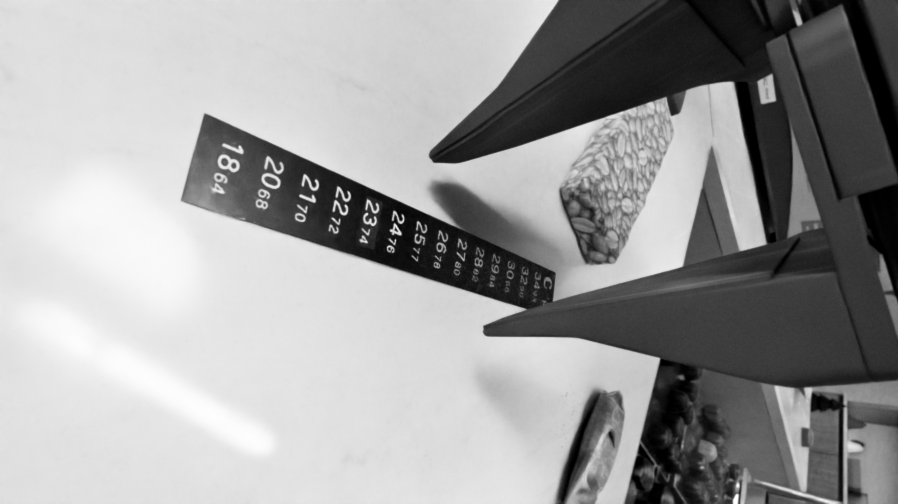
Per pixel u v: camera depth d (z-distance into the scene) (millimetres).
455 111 144
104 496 75
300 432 102
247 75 95
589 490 185
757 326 84
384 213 121
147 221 81
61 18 72
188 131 86
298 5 104
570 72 99
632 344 99
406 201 127
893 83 67
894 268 76
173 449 83
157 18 83
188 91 86
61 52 72
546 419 180
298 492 101
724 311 87
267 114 98
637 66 108
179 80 85
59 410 71
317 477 105
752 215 527
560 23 96
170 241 84
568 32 95
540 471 176
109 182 77
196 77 87
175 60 85
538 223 179
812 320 79
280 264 99
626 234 208
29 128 69
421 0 133
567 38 96
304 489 102
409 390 127
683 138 328
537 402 175
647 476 471
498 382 157
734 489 805
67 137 73
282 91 101
